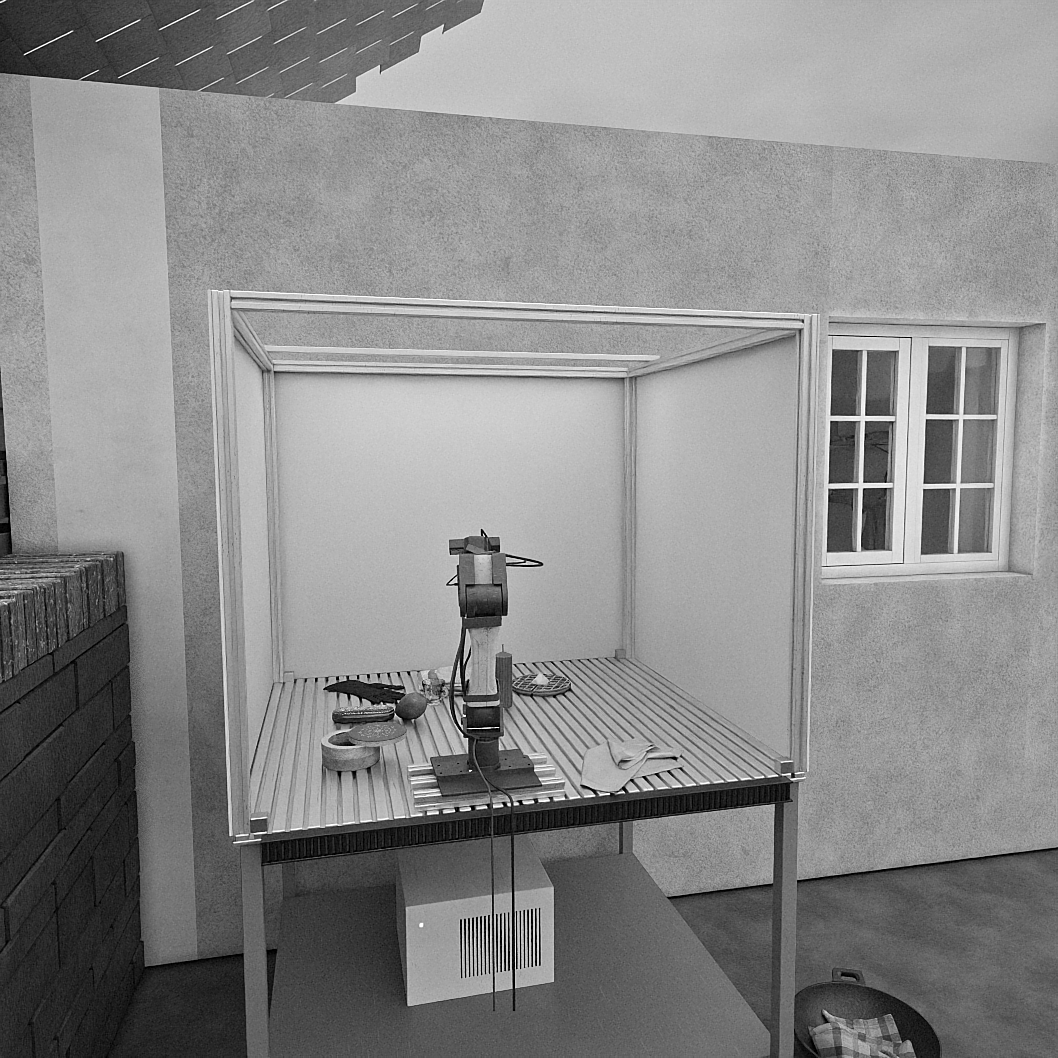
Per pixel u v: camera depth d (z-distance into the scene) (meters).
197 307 2.366
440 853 2.199
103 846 2.113
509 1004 1.967
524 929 2.017
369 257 2.458
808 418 1.645
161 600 2.412
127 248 2.313
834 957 2.534
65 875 1.839
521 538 2.579
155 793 2.455
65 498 2.333
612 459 2.630
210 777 2.486
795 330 1.640
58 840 1.806
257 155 2.366
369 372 2.396
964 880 2.988
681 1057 1.793
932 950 2.569
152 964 2.496
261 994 1.481
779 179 2.724
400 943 2.147
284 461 2.386
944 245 2.880
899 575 3.098
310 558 2.427
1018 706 3.117
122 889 2.287
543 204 2.559
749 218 2.712
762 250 2.732
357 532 2.454
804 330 1.621
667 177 2.639
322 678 2.452
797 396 1.651
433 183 2.481
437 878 2.069
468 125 2.489
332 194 2.420
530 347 2.589
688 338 2.702
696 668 2.217
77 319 2.301
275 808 1.574
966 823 3.110
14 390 2.282
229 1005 2.330
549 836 2.744
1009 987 2.393
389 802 1.597
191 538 2.416
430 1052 1.812
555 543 2.608
